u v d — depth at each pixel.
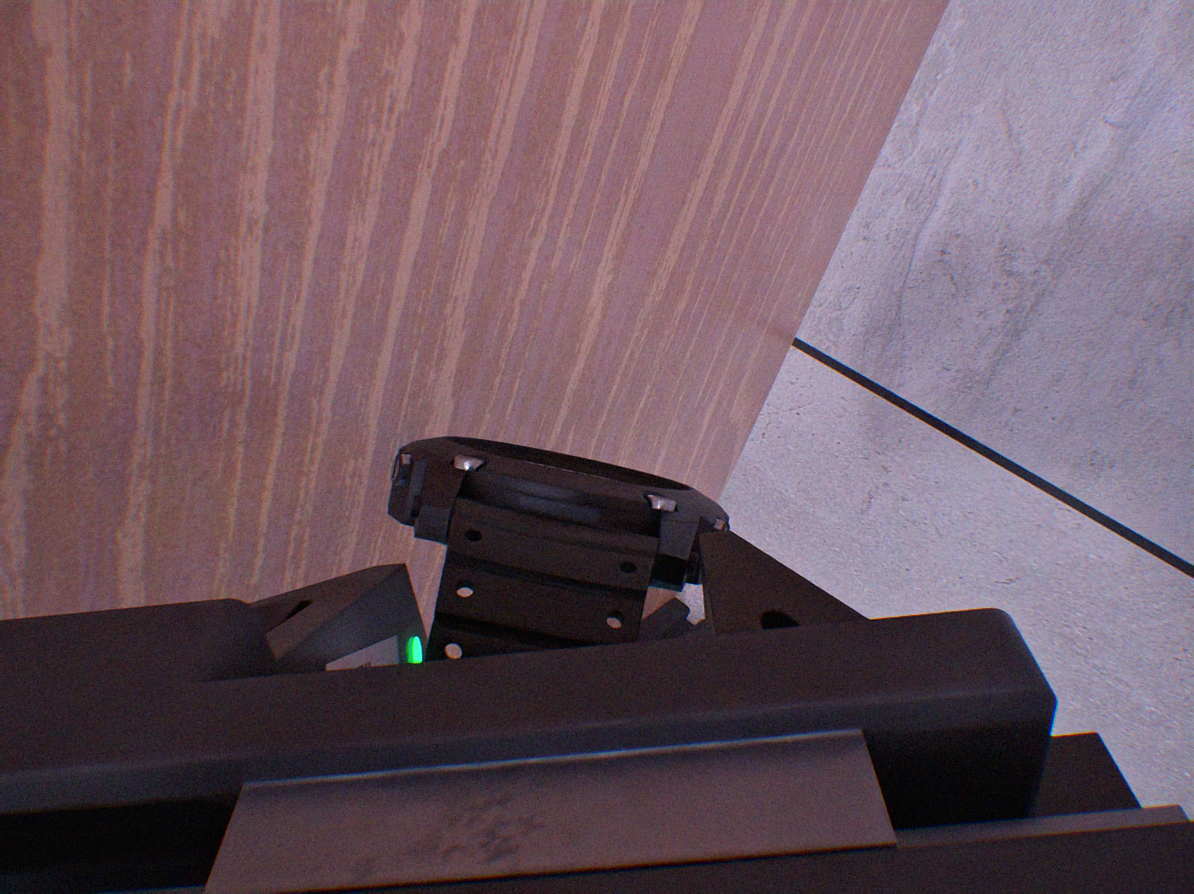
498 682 0.062
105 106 0.124
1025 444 0.356
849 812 0.053
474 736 0.058
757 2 0.235
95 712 0.064
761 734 0.058
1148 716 0.353
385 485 0.223
